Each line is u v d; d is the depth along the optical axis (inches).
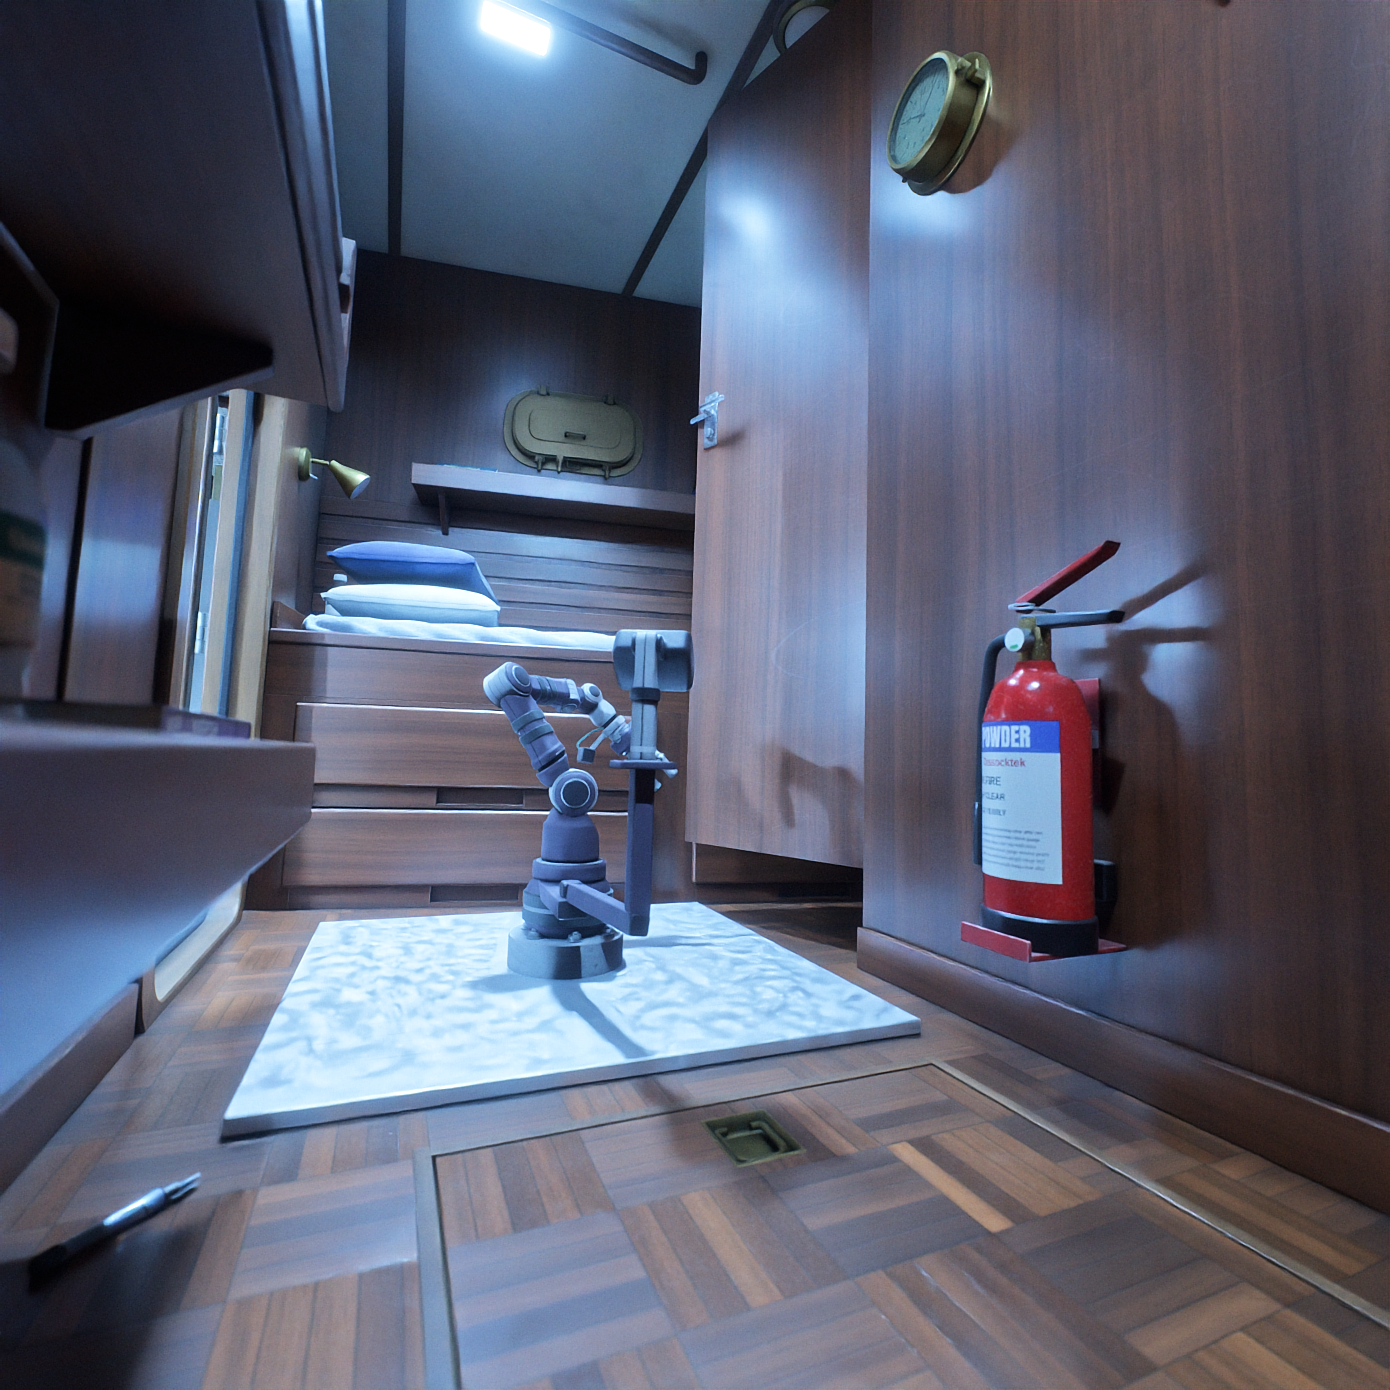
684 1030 31.89
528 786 60.14
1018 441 36.23
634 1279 17.57
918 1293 17.41
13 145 15.00
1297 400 24.93
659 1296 17.04
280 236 17.45
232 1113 23.50
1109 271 32.07
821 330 53.58
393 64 65.03
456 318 91.61
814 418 53.35
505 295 93.29
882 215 48.29
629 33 61.92
